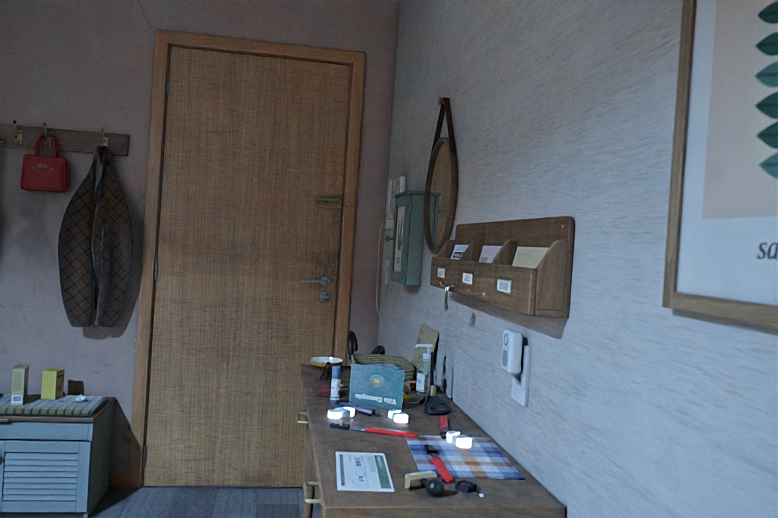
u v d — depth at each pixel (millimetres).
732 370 765
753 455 724
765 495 703
